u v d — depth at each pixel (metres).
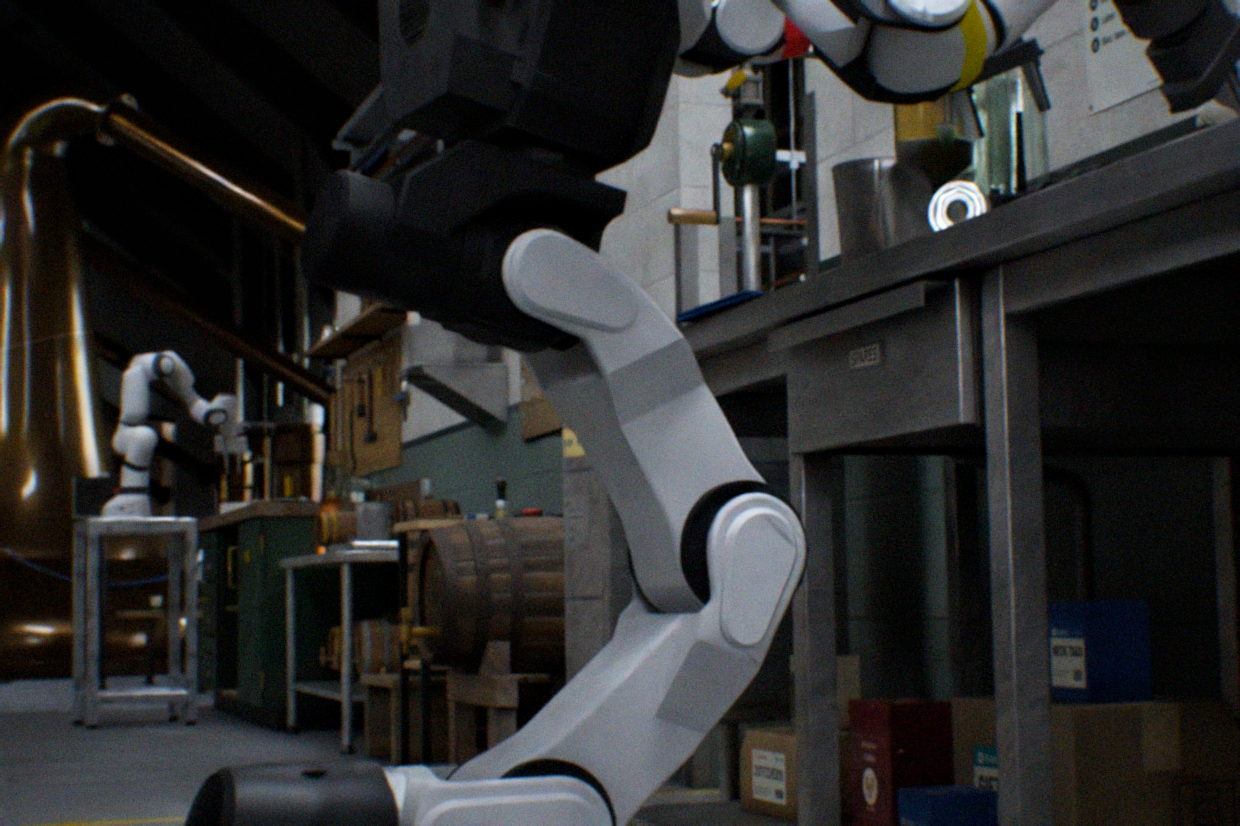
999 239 1.920
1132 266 1.791
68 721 8.908
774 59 2.358
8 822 4.838
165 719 8.923
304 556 7.355
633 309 2.031
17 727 8.545
